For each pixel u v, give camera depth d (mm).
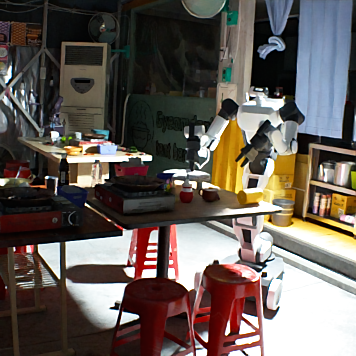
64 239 1895
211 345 2228
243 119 2960
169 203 2289
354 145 3857
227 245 4277
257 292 2270
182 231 4648
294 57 6625
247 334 2261
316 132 3702
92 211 2308
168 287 2128
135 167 2706
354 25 6150
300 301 3104
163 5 5934
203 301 3048
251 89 2935
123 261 3706
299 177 4481
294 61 6631
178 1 5622
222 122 3062
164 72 7036
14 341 2102
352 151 3714
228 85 4450
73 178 4613
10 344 2320
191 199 2525
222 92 4540
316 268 3568
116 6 6548
